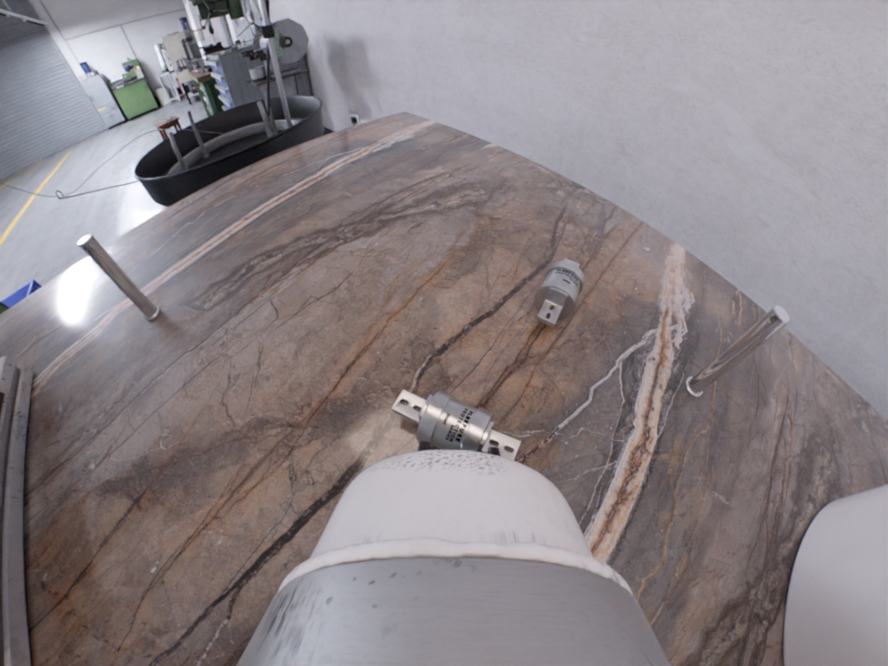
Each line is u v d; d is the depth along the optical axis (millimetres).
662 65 521
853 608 66
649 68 548
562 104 787
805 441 159
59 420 136
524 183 330
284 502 137
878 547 72
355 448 158
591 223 292
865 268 388
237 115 891
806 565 101
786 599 100
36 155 3599
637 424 172
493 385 185
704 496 143
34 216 2055
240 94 1556
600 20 547
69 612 77
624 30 526
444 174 333
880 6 193
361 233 264
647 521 137
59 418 137
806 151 392
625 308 227
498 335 207
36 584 79
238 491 136
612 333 212
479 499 66
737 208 579
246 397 169
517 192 317
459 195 306
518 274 241
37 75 2907
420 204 293
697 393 180
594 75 660
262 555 119
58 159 3483
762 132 444
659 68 531
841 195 375
